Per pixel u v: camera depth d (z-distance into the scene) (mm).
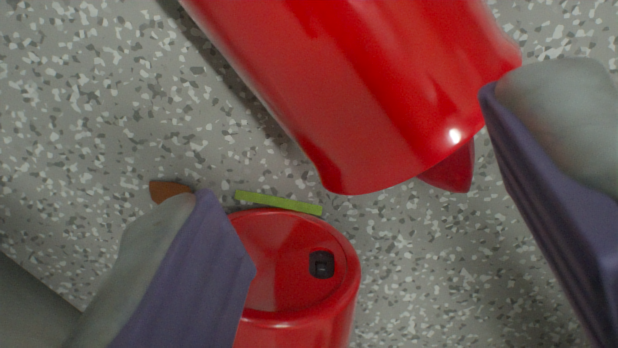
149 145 210
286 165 212
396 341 261
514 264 233
